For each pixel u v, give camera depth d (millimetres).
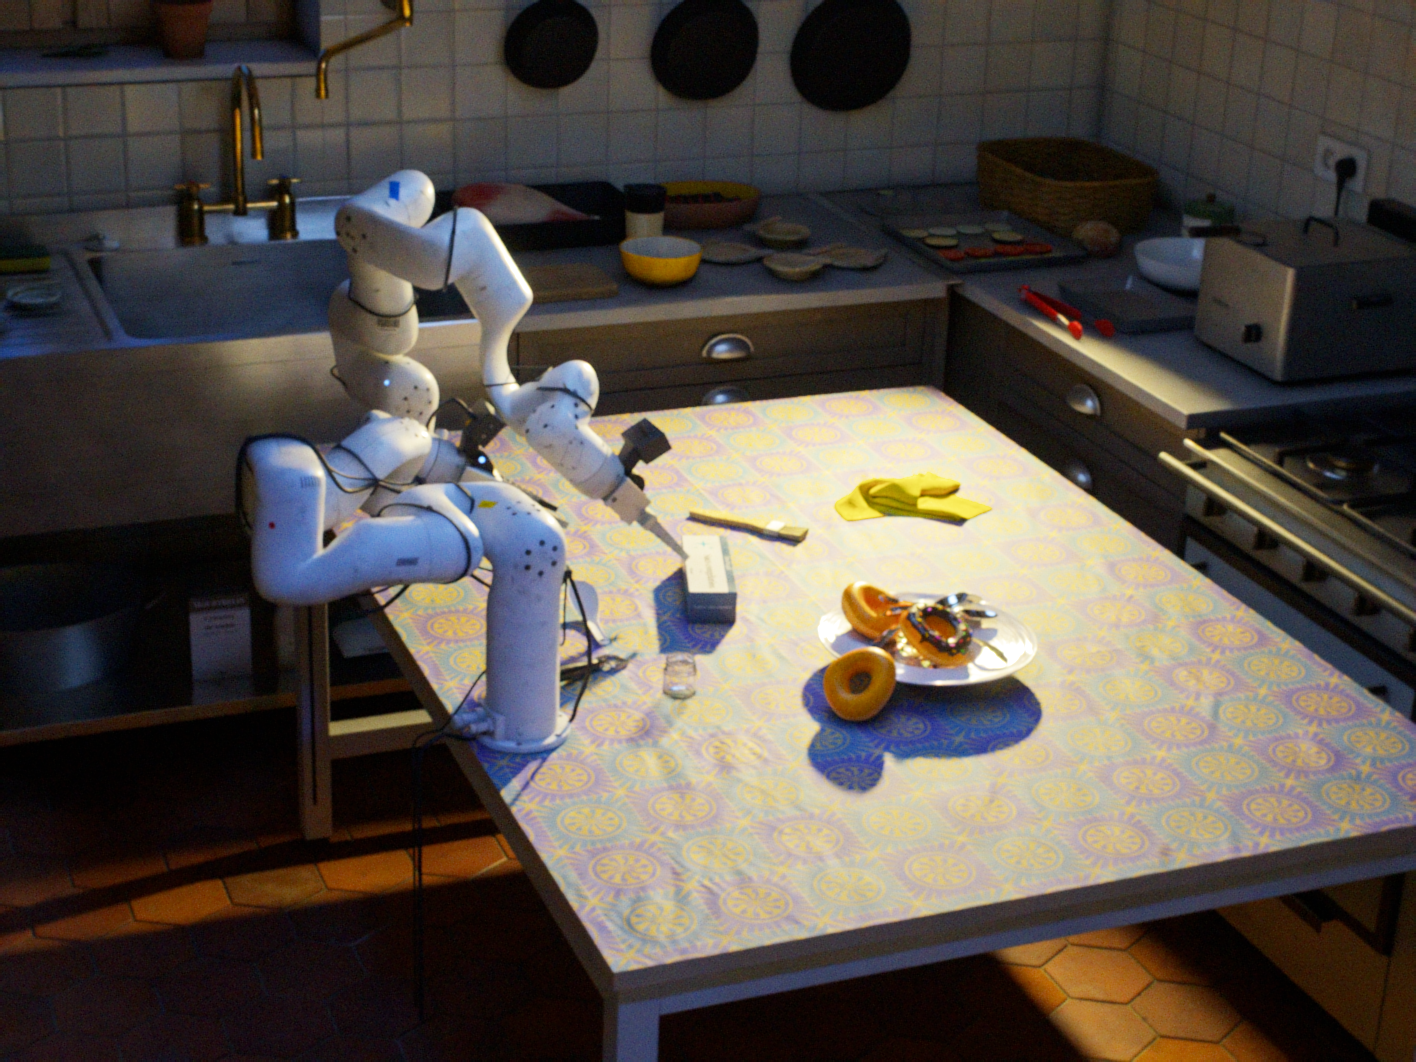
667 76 4860
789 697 3212
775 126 5080
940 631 3280
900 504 3855
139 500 4128
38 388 3991
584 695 3195
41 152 4529
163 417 4090
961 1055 3745
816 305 4477
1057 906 2777
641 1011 2620
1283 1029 3842
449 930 4032
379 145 4771
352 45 4376
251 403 4140
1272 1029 3840
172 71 4573
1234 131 4890
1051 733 3141
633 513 3364
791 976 2681
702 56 4853
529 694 3021
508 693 3021
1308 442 3917
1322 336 4020
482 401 3325
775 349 4533
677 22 4807
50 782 4455
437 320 4218
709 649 3344
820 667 3303
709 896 2728
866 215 5007
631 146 4974
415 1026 3763
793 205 5062
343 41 4357
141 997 3809
